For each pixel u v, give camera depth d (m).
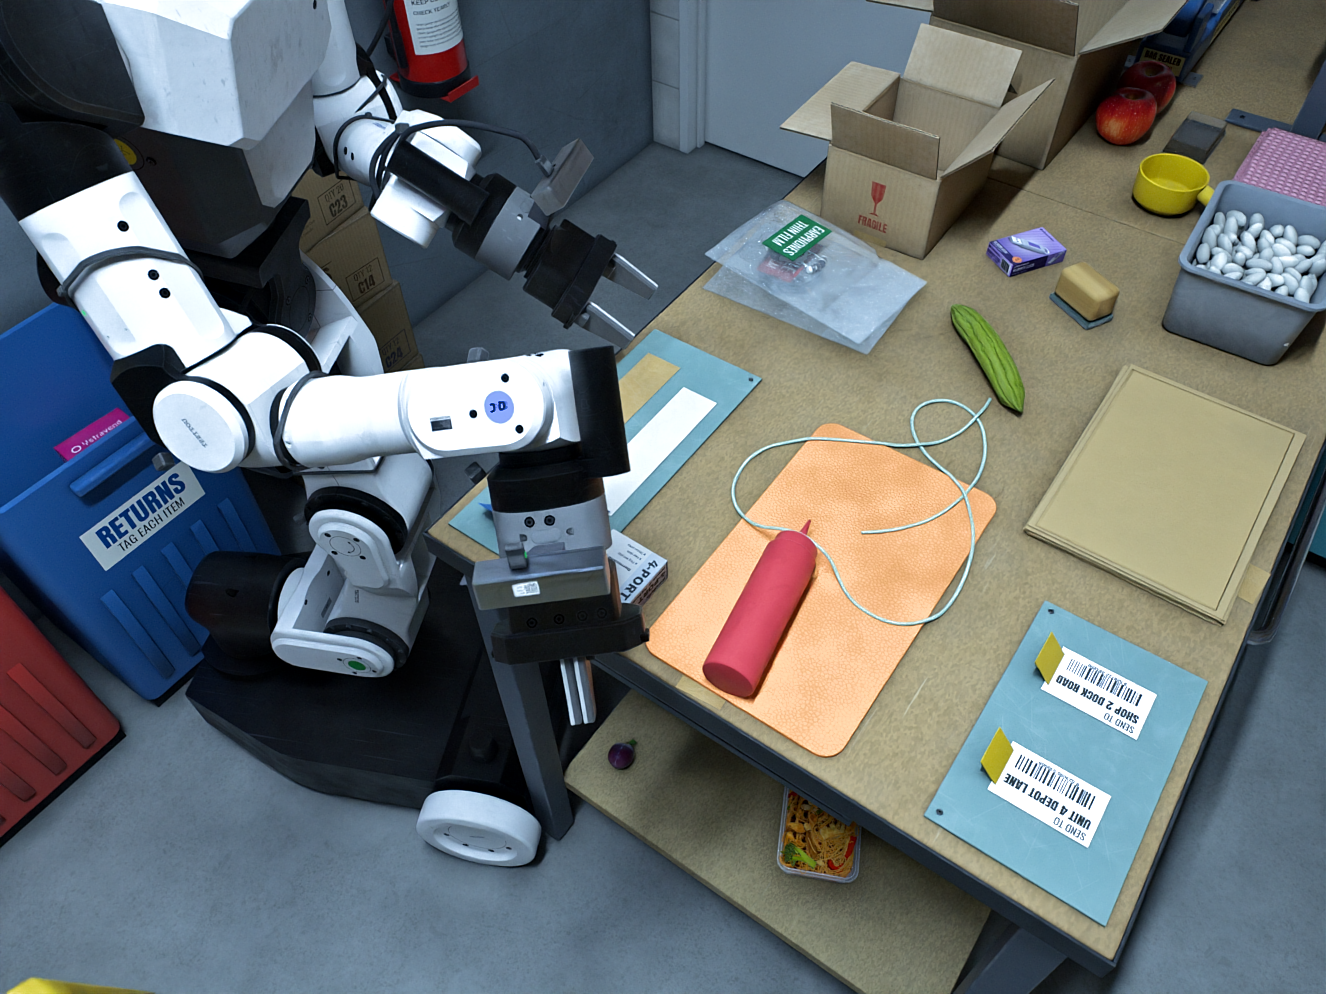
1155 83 1.506
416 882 1.690
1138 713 0.918
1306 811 1.739
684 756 1.627
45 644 1.615
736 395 1.189
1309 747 1.814
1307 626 1.974
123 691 1.929
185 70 0.808
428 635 1.798
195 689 1.738
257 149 0.925
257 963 1.613
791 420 1.167
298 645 1.618
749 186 2.956
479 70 2.368
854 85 1.399
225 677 1.752
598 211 2.890
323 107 1.158
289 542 2.151
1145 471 1.092
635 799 1.582
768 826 1.551
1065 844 0.845
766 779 1.599
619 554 1.012
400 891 1.681
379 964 1.608
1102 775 0.883
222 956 1.620
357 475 1.310
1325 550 1.961
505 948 1.620
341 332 1.235
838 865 1.468
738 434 1.155
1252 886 1.661
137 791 1.801
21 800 1.718
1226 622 0.984
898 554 1.037
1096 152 1.507
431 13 1.968
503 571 0.673
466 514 1.082
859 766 0.896
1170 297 1.293
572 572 0.665
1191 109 1.578
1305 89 1.610
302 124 1.003
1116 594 1.007
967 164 1.221
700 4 2.754
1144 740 0.903
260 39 0.863
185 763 1.833
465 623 1.813
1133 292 1.301
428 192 0.974
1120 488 1.077
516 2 2.369
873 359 1.230
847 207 1.361
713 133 3.060
